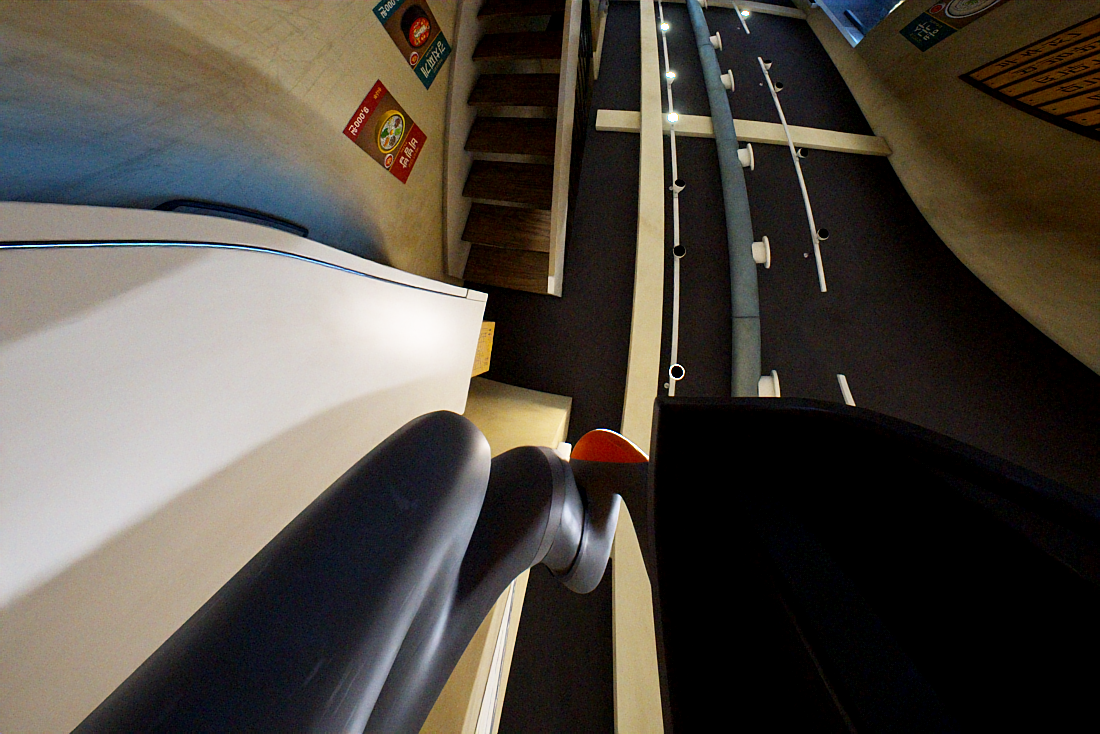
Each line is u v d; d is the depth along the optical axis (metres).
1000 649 0.114
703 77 3.196
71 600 0.330
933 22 2.131
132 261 0.292
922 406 1.484
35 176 0.523
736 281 1.829
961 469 0.130
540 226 2.091
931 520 0.123
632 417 1.449
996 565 0.114
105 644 0.358
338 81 0.992
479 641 0.440
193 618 0.170
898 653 0.085
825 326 1.744
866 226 2.084
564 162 1.866
